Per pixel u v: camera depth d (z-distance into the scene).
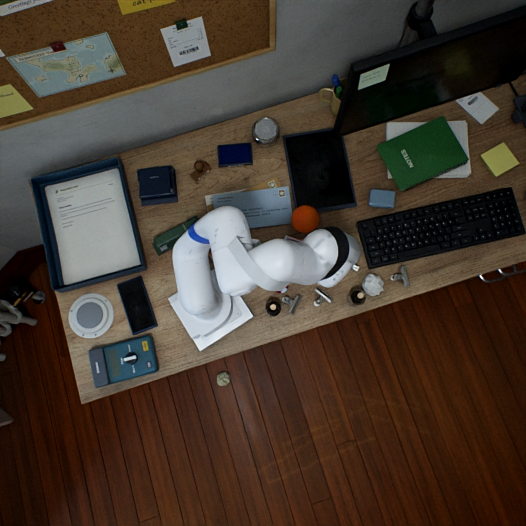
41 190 1.408
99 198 1.393
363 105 1.143
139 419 2.004
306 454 1.961
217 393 2.016
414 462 1.945
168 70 1.149
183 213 1.388
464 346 2.027
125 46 1.032
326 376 2.017
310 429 1.978
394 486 1.931
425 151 1.378
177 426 1.995
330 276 0.996
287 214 1.369
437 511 1.909
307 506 1.923
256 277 0.848
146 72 1.131
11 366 2.060
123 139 1.405
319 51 1.293
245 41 1.136
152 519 1.930
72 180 1.404
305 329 1.314
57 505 1.950
